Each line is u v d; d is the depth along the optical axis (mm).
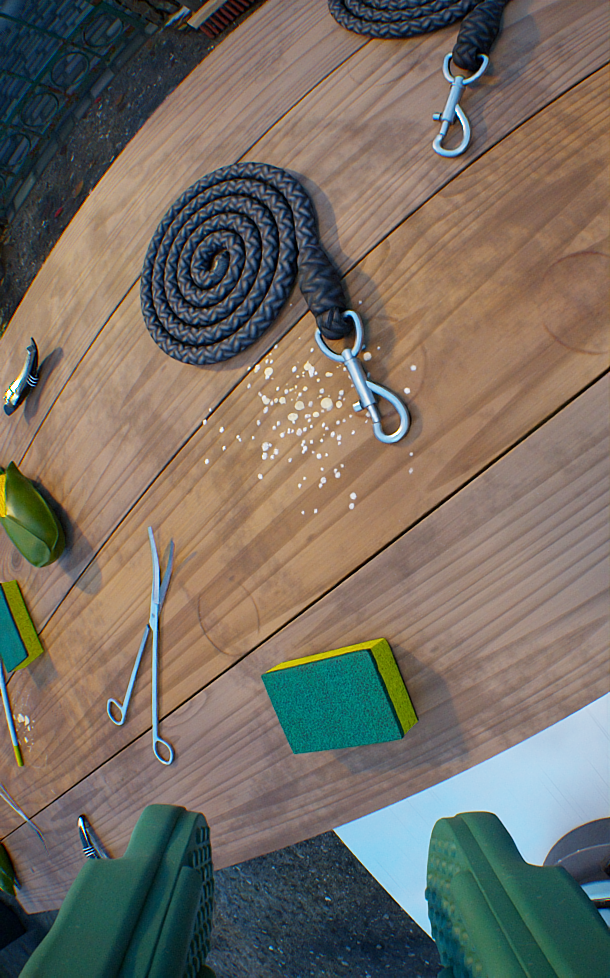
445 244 379
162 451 502
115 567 546
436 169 374
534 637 381
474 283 374
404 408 396
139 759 569
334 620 443
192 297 453
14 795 753
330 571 440
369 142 393
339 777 458
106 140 1572
